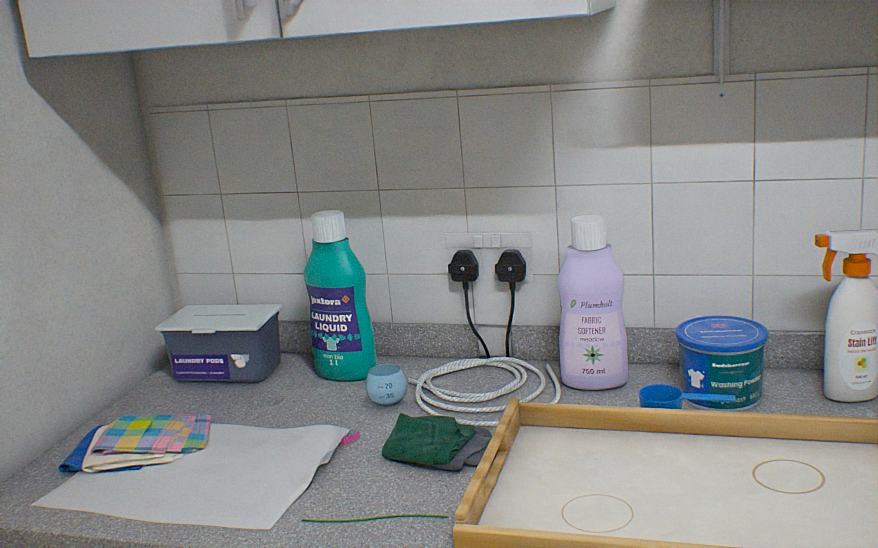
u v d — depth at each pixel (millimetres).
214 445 1365
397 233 1587
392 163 1551
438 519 1124
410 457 1247
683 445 1189
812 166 1368
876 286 1393
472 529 988
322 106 1556
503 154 1493
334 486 1222
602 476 1132
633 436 1223
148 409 1515
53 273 1443
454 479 1213
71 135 1483
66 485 1286
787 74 1340
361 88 1535
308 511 1167
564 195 1485
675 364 1508
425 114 1510
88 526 1178
